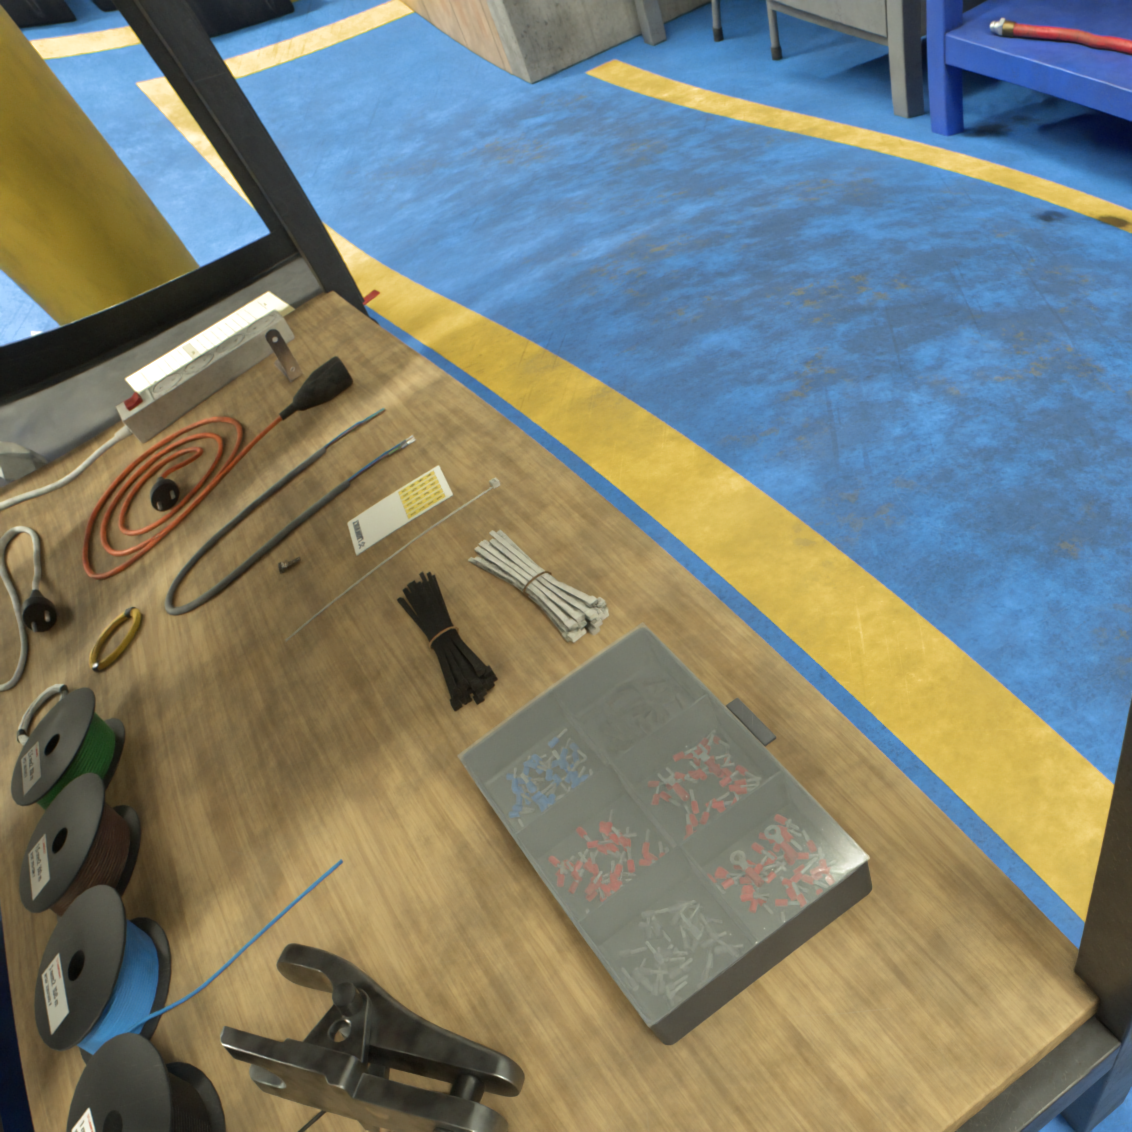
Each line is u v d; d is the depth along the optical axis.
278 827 0.567
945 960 0.489
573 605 0.585
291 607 0.648
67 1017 0.475
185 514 0.748
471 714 0.577
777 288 1.096
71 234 1.203
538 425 1.023
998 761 0.782
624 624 0.588
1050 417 0.934
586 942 0.512
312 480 0.720
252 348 0.865
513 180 1.508
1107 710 0.791
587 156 1.510
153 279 1.276
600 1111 0.480
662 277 1.153
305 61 1.959
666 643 0.579
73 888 0.530
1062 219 1.153
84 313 1.268
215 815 0.581
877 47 1.630
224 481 0.766
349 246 1.494
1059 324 1.009
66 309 1.266
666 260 1.181
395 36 1.979
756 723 0.508
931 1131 0.461
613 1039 0.492
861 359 1.002
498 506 0.651
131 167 1.784
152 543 0.742
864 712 0.811
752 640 0.572
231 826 0.574
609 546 0.617
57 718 0.588
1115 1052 0.491
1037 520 0.875
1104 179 1.234
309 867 0.552
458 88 1.814
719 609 0.584
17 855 0.615
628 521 0.625
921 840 0.513
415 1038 0.469
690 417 0.988
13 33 1.161
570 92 1.718
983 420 0.939
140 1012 0.519
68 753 0.567
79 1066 0.527
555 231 1.320
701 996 0.467
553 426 1.016
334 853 0.553
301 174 1.707
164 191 1.730
